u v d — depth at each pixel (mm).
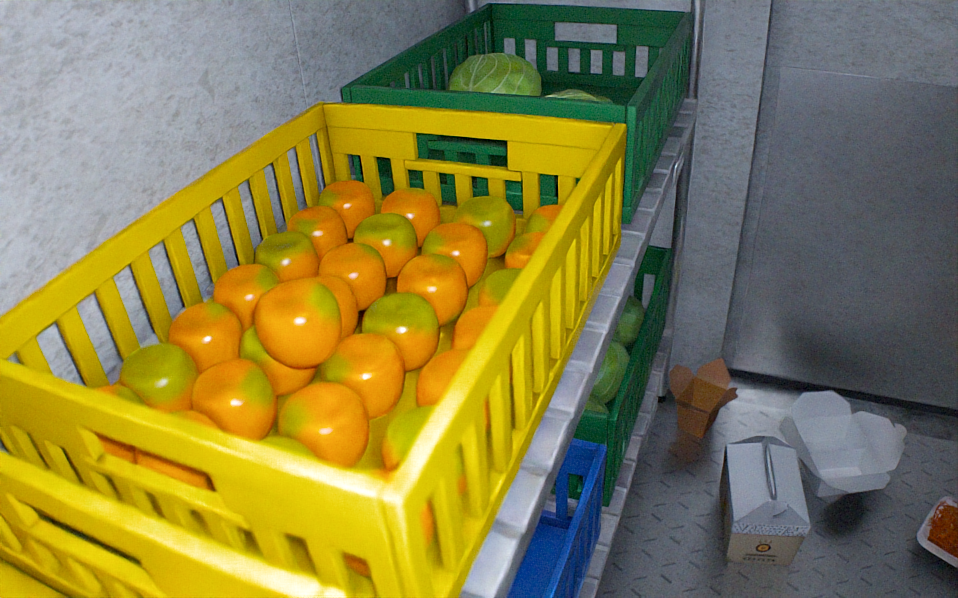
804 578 1217
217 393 520
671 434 1542
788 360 1606
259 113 835
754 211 1442
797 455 1337
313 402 511
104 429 403
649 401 1314
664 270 1307
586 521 910
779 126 1323
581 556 947
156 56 666
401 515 332
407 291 640
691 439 1526
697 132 1303
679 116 1127
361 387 537
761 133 1346
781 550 1218
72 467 536
